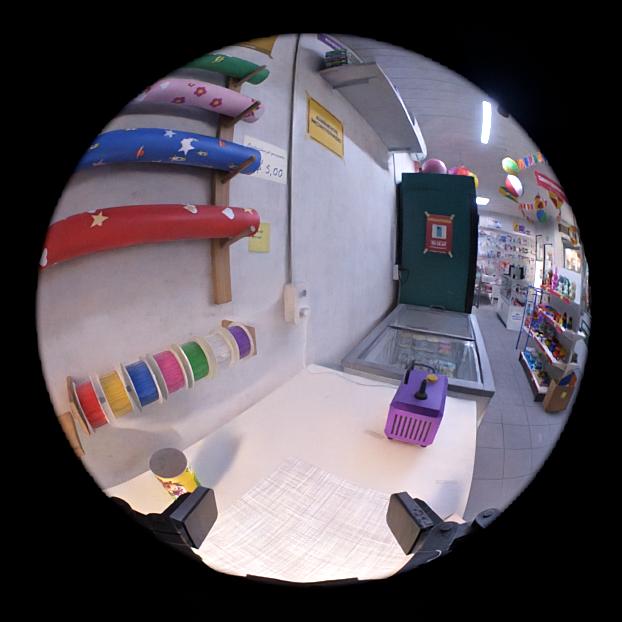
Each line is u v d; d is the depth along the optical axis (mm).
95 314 266
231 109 338
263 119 486
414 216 1677
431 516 60
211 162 348
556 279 1647
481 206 5564
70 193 158
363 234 1172
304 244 748
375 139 1210
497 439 1258
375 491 346
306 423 557
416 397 461
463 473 339
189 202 392
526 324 2497
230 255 510
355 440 494
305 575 158
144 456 340
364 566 173
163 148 251
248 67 297
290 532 261
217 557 169
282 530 264
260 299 617
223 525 254
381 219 1413
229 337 431
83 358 244
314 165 722
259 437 501
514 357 2508
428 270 1724
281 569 171
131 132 182
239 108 346
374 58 890
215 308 497
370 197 1207
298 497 341
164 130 236
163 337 393
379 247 1431
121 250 295
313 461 435
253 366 626
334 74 610
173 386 318
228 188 445
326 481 380
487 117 1192
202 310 468
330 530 266
